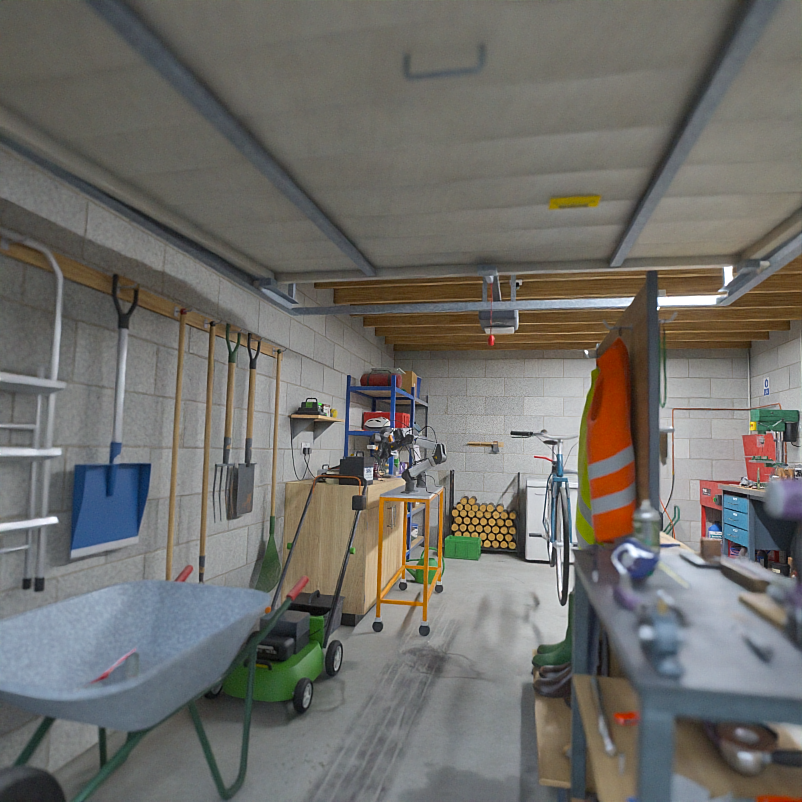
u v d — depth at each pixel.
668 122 1.205
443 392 6.561
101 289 1.993
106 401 2.052
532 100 1.146
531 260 2.272
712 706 0.687
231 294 2.937
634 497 1.850
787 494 0.847
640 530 1.426
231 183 1.583
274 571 3.338
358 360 5.252
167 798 1.707
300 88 1.121
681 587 1.204
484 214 1.785
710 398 5.910
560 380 6.276
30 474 1.707
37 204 1.736
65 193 1.845
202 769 1.873
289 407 3.698
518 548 5.942
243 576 3.101
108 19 0.877
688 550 2.023
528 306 2.677
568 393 6.242
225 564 2.908
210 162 1.450
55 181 1.807
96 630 1.796
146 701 1.302
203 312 2.685
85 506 1.887
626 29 0.928
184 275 2.523
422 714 2.331
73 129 1.287
